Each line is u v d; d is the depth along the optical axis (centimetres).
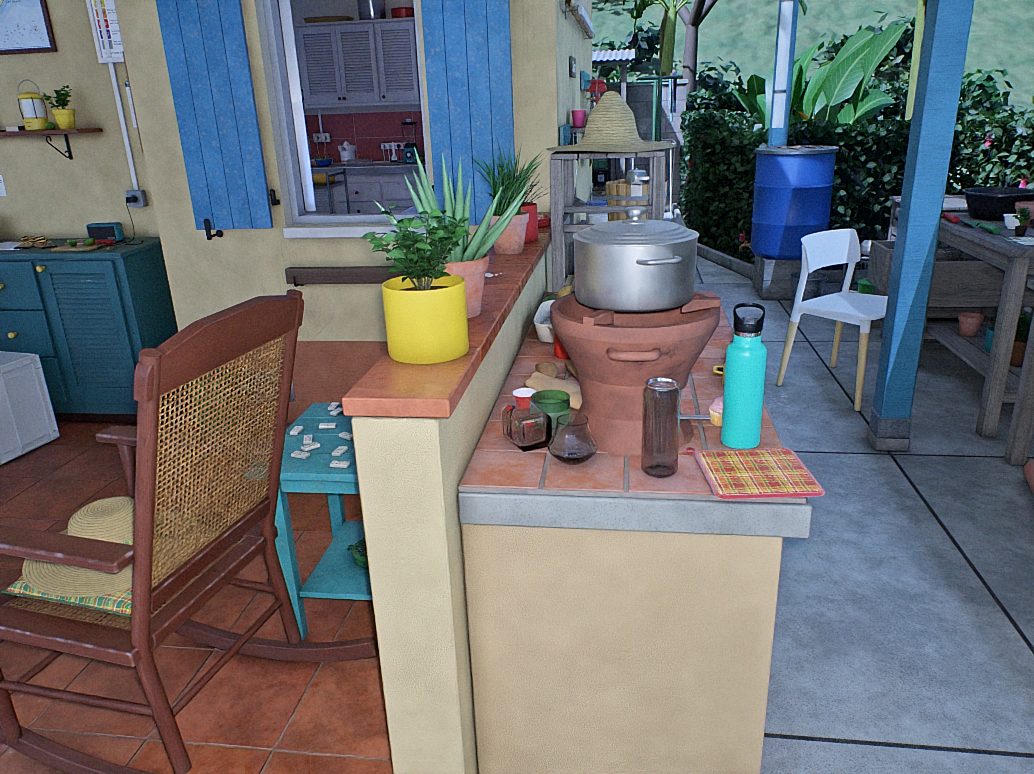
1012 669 201.5
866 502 285.9
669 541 135.6
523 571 142.1
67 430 380.9
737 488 131.3
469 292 165.8
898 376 314.5
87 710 199.7
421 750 149.0
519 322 214.9
